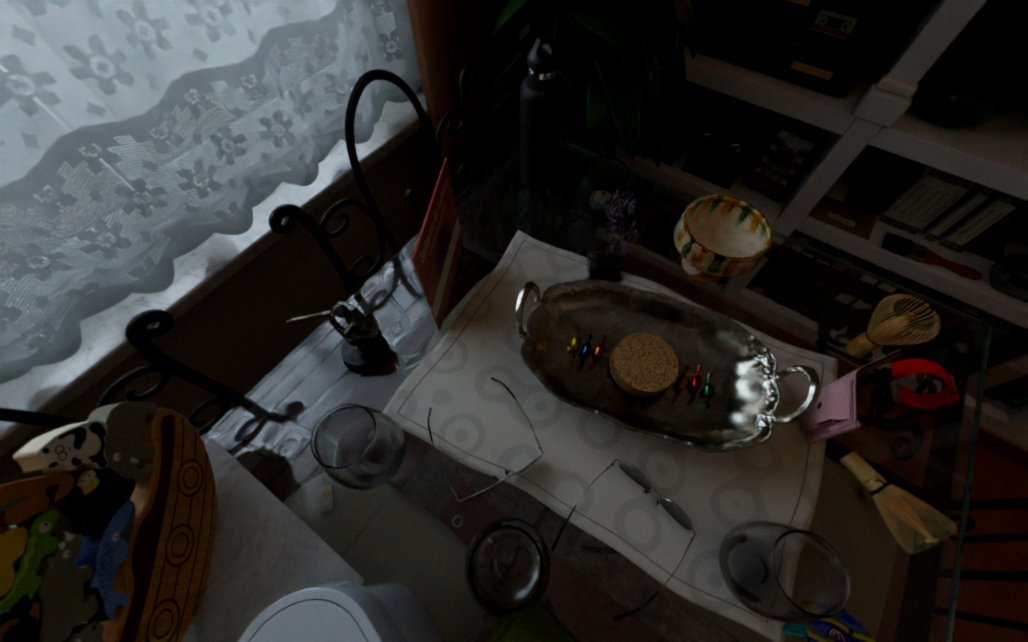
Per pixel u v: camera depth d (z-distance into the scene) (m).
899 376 0.558
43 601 0.314
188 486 0.477
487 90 0.968
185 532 0.461
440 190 0.564
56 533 0.336
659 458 0.552
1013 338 1.052
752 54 0.934
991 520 1.192
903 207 1.043
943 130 0.857
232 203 0.703
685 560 0.493
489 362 0.621
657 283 0.694
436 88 0.848
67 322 0.614
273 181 0.778
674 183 1.258
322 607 0.305
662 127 1.256
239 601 0.471
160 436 0.450
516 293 0.683
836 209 1.116
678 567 0.489
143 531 0.409
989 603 1.092
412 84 0.925
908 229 1.075
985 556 1.146
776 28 0.879
